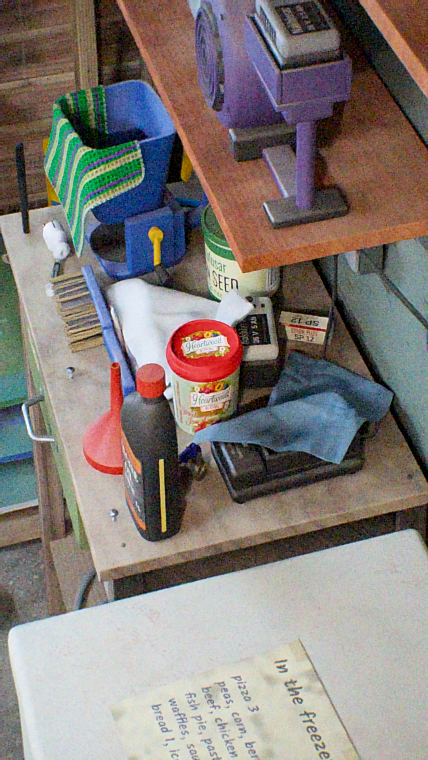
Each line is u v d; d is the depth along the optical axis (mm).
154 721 1889
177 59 2302
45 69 3668
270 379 2426
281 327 2515
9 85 3658
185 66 2287
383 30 1512
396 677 1932
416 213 1997
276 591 2039
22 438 3294
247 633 1989
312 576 2057
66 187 2633
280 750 1854
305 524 2226
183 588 2047
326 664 1949
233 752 1853
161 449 2116
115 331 2508
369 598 2027
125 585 2205
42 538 3142
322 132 2145
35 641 1989
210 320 2365
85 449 2323
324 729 1874
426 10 1507
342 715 1891
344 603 2021
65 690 1930
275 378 2426
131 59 3717
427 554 2083
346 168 2078
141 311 2514
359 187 2044
